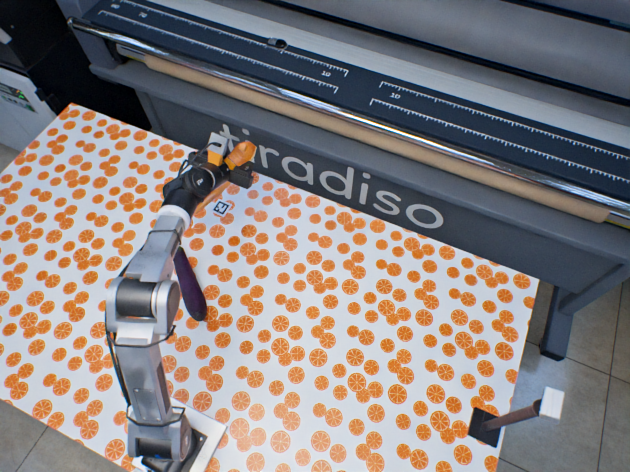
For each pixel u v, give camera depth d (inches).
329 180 63.41
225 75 47.60
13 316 41.03
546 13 40.72
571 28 39.64
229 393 37.64
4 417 63.25
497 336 39.96
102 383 38.09
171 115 67.44
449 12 41.88
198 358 39.08
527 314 40.95
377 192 60.74
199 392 37.69
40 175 48.84
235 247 44.43
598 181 40.46
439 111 44.73
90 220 46.02
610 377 65.65
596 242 46.98
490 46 42.06
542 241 54.37
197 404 37.23
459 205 50.51
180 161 49.74
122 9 52.80
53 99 62.74
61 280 42.75
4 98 65.28
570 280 58.35
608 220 44.58
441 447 35.60
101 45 56.48
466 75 47.42
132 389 27.28
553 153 42.06
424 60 48.44
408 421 36.53
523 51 41.15
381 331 40.21
